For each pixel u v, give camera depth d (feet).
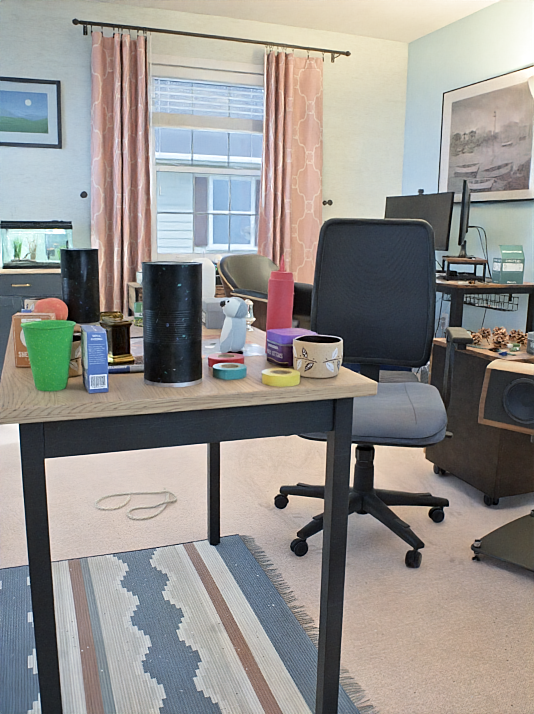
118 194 13.396
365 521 7.419
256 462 9.268
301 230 15.209
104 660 4.867
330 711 4.120
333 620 3.983
